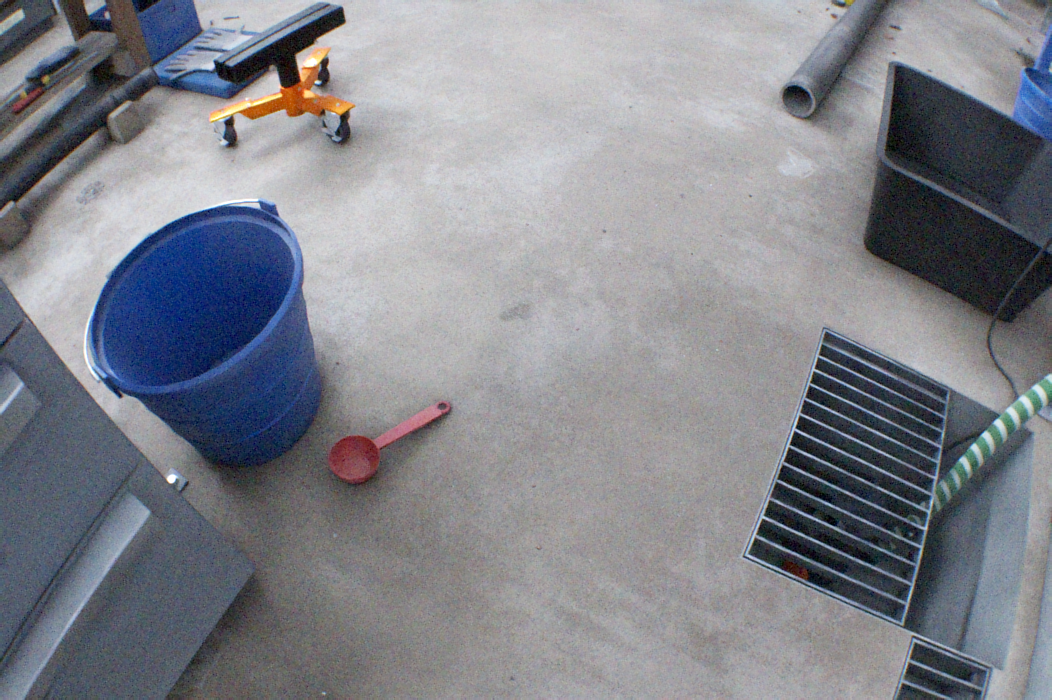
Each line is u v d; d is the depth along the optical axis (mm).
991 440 762
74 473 390
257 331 944
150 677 541
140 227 1144
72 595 393
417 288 1024
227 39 1557
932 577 1046
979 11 2072
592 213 1124
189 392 626
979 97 1518
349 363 940
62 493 383
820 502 804
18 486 340
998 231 848
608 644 706
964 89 1535
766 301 1007
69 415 372
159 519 498
